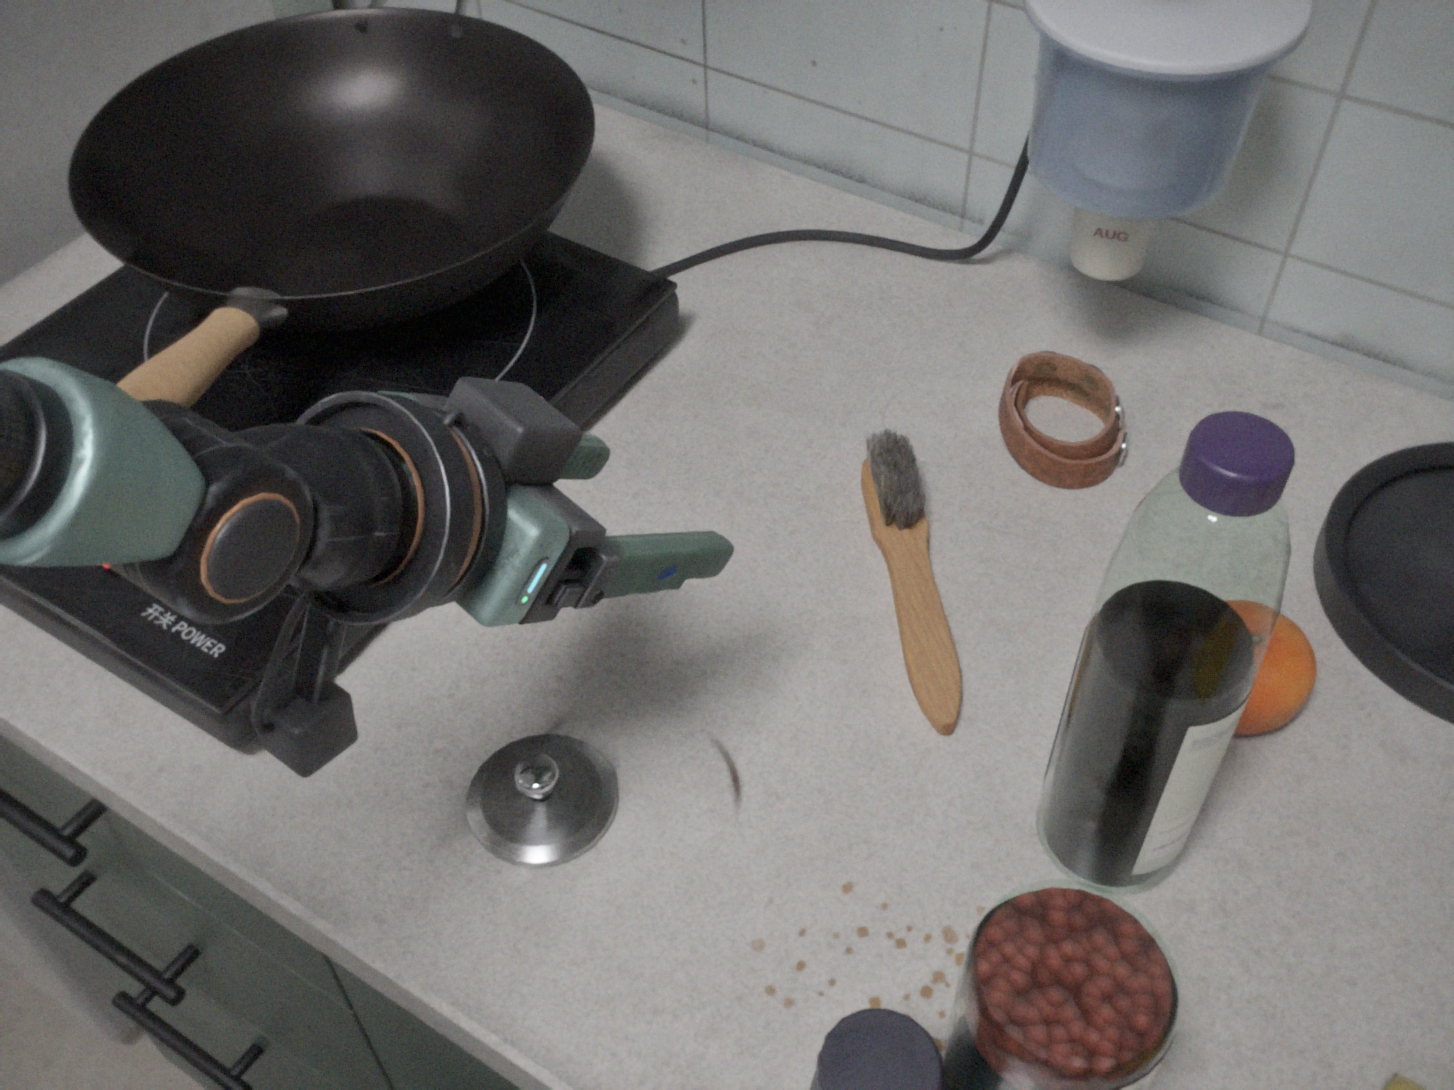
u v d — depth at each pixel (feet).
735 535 2.459
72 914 2.960
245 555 1.160
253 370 2.543
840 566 2.408
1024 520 2.471
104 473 1.020
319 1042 2.833
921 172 3.033
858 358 2.762
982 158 2.924
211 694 2.070
